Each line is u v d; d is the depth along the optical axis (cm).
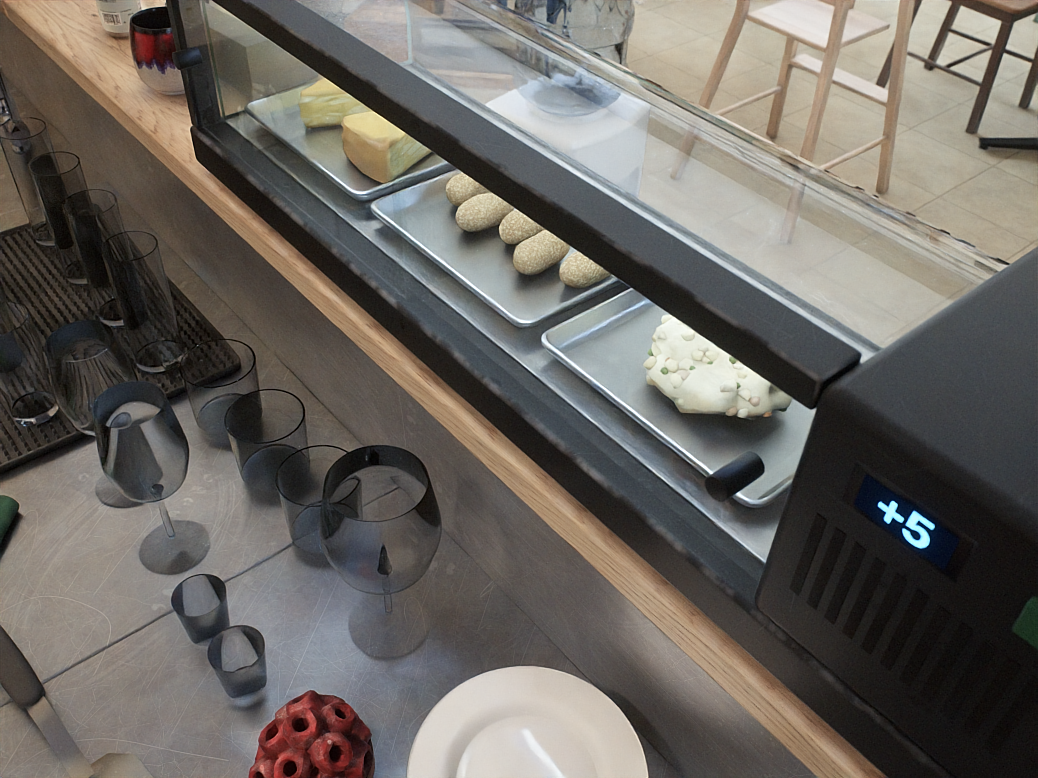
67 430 110.2
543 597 90.9
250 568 98.8
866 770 61.9
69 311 126.3
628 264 59.4
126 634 92.6
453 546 101.4
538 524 85.5
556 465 75.8
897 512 50.1
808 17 290.3
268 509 104.2
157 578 97.3
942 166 340.8
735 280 57.3
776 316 54.9
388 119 74.6
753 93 377.5
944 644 51.6
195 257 131.6
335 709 81.0
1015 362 52.7
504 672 83.7
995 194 328.1
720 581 65.6
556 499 77.8
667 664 78.1
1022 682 48.5
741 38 415.2
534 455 77.9
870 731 59.4
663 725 83.0
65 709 86.8
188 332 124.6
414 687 89.5
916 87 386.0
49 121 163.8
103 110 136.4
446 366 83.5
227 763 83.6
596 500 73.3
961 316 55.5
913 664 54.0
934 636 51.8
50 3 145.3
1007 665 48.7
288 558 99.6
